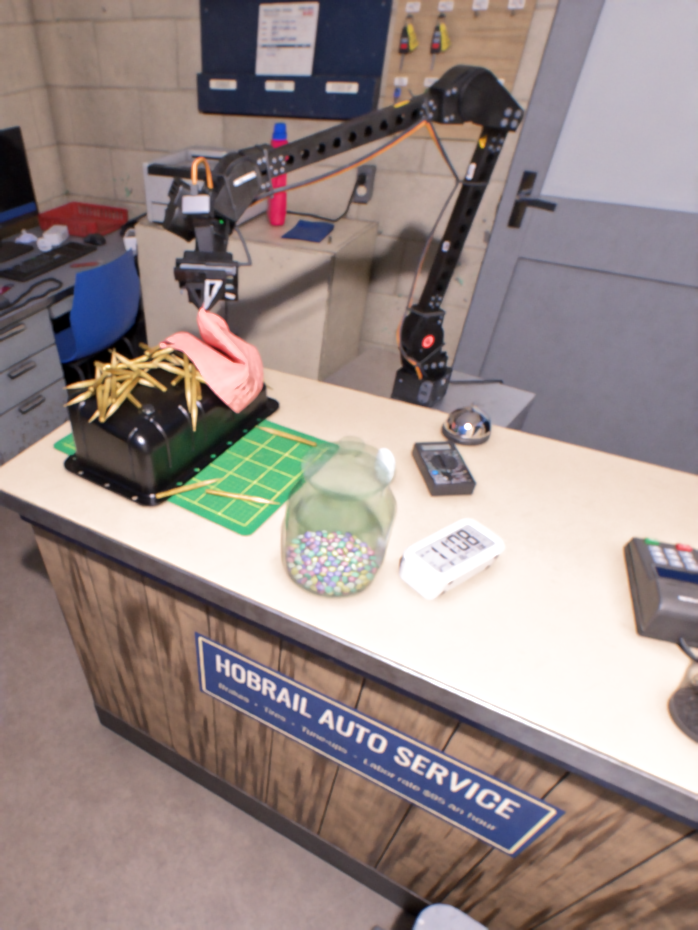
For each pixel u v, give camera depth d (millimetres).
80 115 2516
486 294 1973
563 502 889
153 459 887
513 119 930
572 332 1893
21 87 2426
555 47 1521
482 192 1025
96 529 887
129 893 1365
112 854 1428
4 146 2251
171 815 1490
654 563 738
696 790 574
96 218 2730
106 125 2481
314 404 1122
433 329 1169
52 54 2412
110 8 2179
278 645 903
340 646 727
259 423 1070
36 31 2389
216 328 950
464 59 1729
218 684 1103
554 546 822
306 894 1350
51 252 2366
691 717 603
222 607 892
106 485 963
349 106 1933
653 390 1848
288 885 1364
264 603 769
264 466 980
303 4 1857
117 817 1491
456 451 953
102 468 958
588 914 913
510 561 805
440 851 1047
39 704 1737
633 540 784
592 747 611
